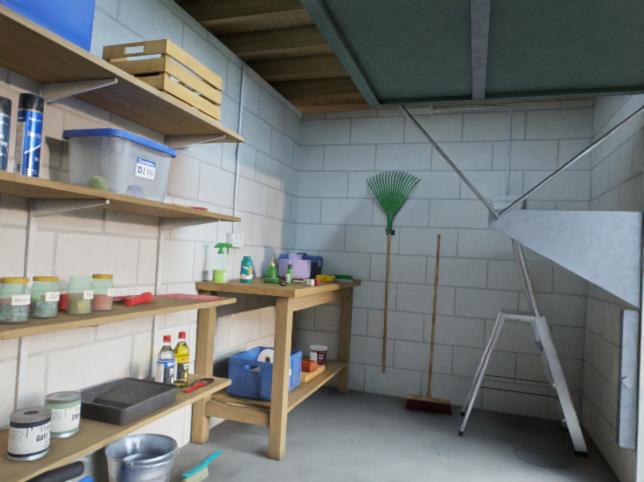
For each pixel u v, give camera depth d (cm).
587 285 326.9
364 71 219.3
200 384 213.2
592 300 311.9
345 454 255.5
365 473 234.2
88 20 141.4
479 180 355.2
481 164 355.4
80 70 147.5
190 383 218.7
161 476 185.4
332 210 391.1
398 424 306.5
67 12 134.2
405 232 371.2
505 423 319.6
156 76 173.6
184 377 211.9
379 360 373.0
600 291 292.9
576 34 174.2
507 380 342.7
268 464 238.4
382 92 245.7
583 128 334.5
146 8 213.1
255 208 326.1
